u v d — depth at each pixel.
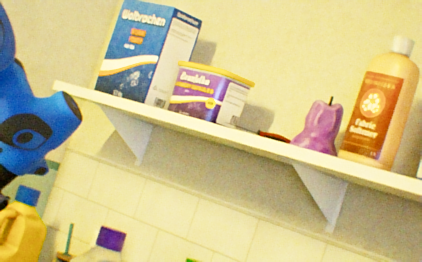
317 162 1.982
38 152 2.145
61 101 2.105
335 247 2.200
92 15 2.913
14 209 2.730
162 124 2.529
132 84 2.534
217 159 2.523
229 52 2.592
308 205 2.293
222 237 2.430
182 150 2.616
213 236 2.451
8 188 2.841
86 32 2.910
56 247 2.842
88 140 2.886
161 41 2.505
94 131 2.878
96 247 2.266
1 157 2.147
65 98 2.124
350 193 2.223
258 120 2.463
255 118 2.472
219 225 2.447
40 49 2.829
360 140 2.040
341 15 2.372
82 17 2.894
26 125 2.044
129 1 2.623
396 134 2.026
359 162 2.030
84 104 2.941
